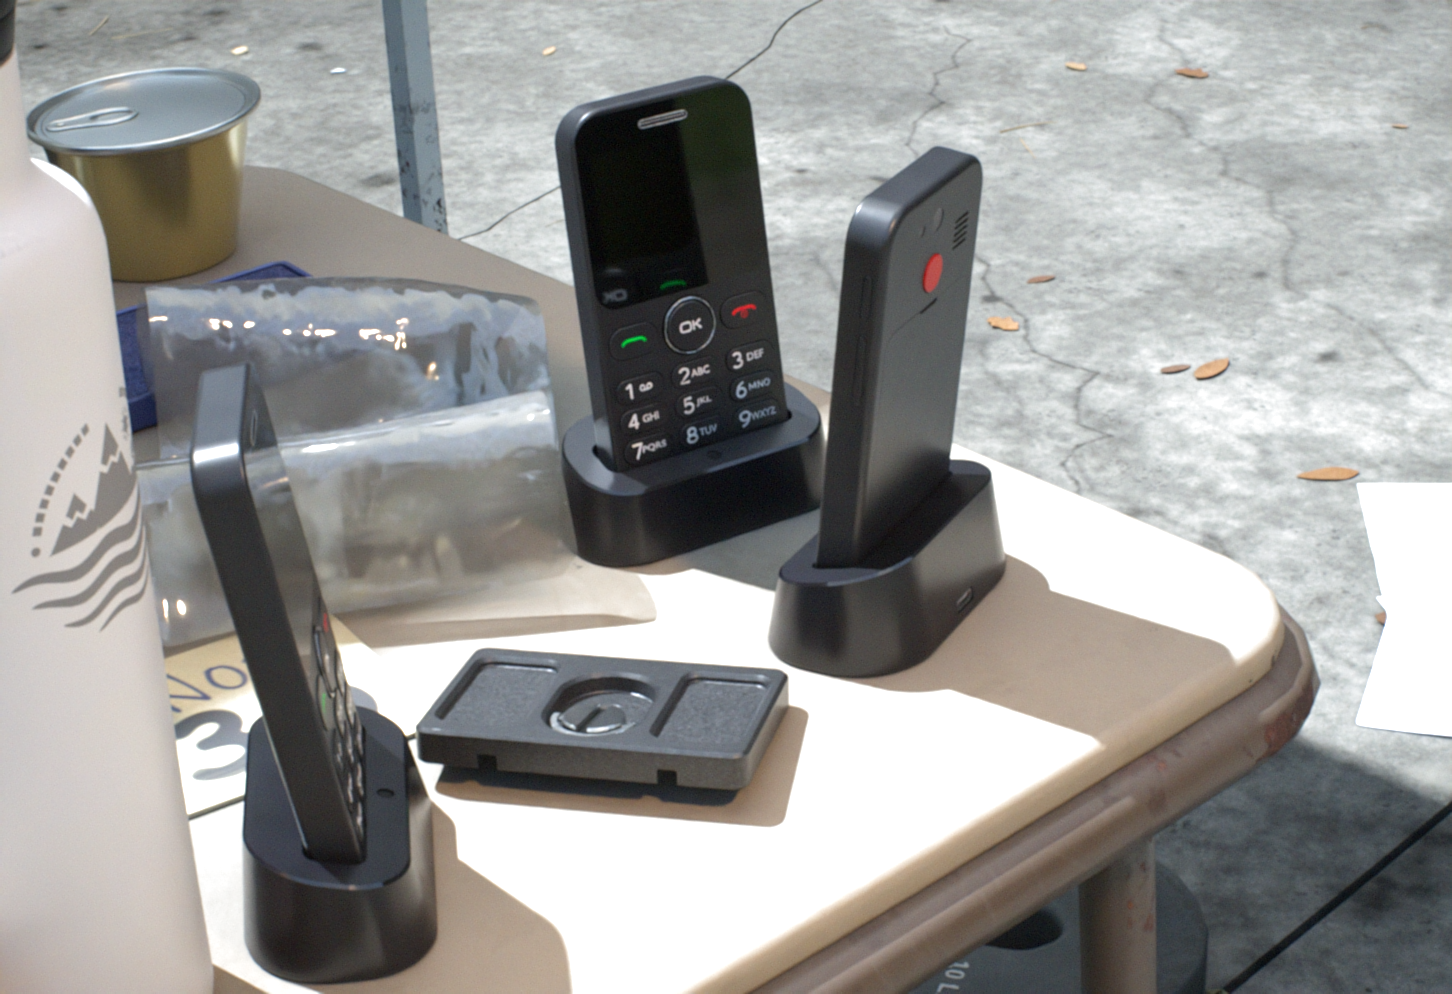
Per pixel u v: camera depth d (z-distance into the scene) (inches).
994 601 28.98
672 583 29.65
